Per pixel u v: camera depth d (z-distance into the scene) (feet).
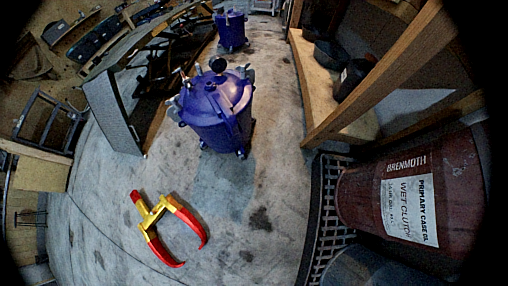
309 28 2.532
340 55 2.061
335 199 1.470
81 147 2.999
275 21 4.583
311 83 1.946
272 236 1.867
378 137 1.527
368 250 0.940
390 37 0.828
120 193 2.268
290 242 1.800
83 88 1.319
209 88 1.166
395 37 0.728
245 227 1.954
